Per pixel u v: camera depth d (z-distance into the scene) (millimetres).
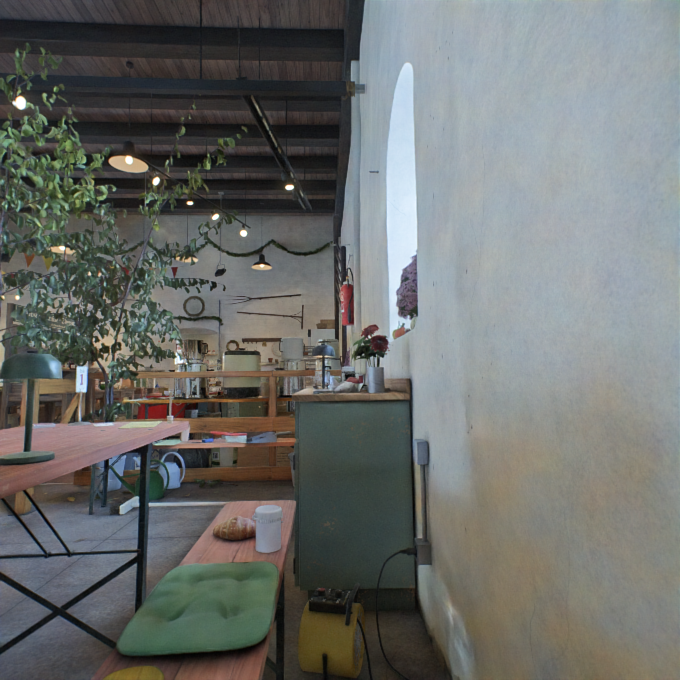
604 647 634
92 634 1410
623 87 579
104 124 6788
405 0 2109
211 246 10494
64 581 2242
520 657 910
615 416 598
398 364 2317
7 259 7594
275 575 1023
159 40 4980
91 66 5639
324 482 1914
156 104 6006
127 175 8528
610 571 614
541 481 805
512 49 914
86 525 3095
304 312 10414
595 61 637
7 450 1078
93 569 2371
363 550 1895
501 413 978
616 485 598
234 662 751
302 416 1935
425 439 1715
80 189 3546
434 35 1531
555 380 749
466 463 1220
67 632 1792
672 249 502
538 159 800
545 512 792
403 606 1900
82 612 1939
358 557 1892
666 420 510
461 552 1277
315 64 5594
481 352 1095
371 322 3662
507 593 968
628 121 569
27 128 3653
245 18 4902
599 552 637
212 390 7089
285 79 5860
